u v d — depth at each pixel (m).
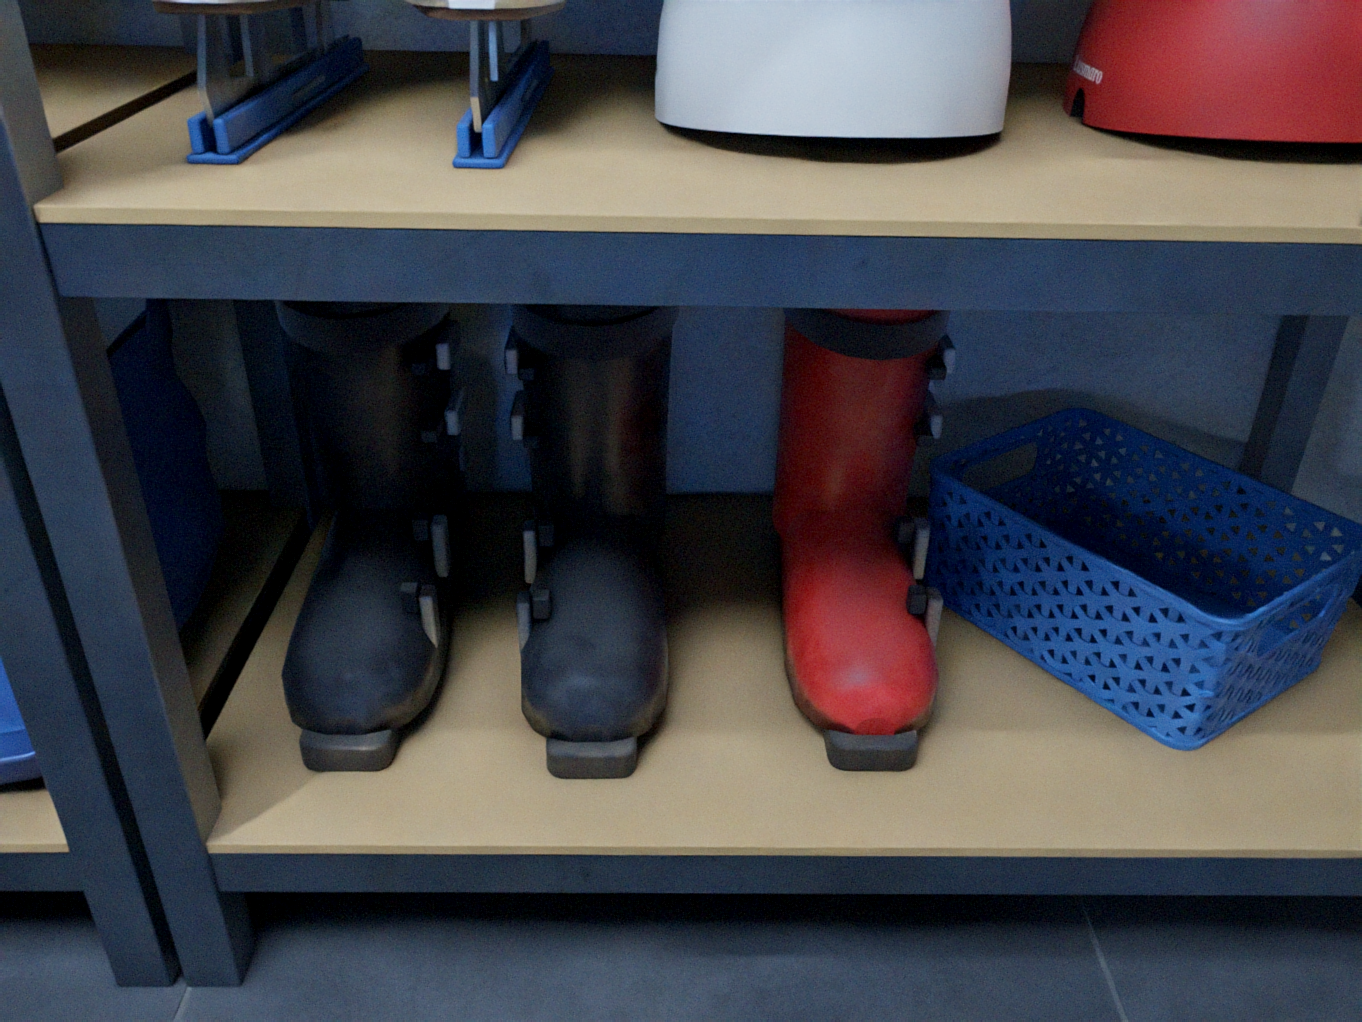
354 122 0.654
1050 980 0.777
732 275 0.517
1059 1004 0.761
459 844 0.700
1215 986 0.776
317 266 0.513
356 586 0.791
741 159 0.596
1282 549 1.018
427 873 0.712
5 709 0.681
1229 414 1.057
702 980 0.772
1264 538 0.892
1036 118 0.703
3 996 0.750
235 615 0.900
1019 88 0.790
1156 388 1.043
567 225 0.505
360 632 0.762
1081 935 0.810
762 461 1.076
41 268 0.508
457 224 0.504
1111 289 0.523
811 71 0.562
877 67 0.559
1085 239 0.511
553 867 0.710
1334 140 0.596
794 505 0.869
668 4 0.631
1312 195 0.556
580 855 0.706
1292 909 0.834
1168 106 0.619
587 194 0.531
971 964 0.787
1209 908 0.833
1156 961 0.792
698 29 0.592
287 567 0.998
